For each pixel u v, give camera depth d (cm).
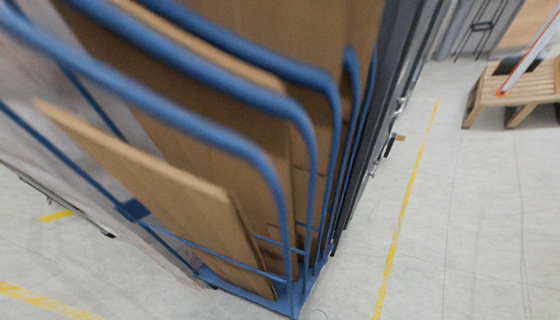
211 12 32.0
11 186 106.4
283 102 23.9
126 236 59.3
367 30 33.8
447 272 102.2
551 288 98.4
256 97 24.7
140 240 57.6
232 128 30.5
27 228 94.7
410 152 176.3
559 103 205.5
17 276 82.3
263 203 41.1
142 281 85.6
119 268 88.2
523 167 159.1
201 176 43.1
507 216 129.0
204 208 29.7
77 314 75.7
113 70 33.9
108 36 30.6
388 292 92.6
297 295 71.4
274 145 29.3
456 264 105.7
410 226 122.6
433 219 127.3
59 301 78.0
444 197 141.0
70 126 28.7
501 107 216.1
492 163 164.3
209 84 26.4
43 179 46.6
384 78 46.5
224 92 26.2
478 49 301.3
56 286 81.2
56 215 100.6
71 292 80.3
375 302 88.8
